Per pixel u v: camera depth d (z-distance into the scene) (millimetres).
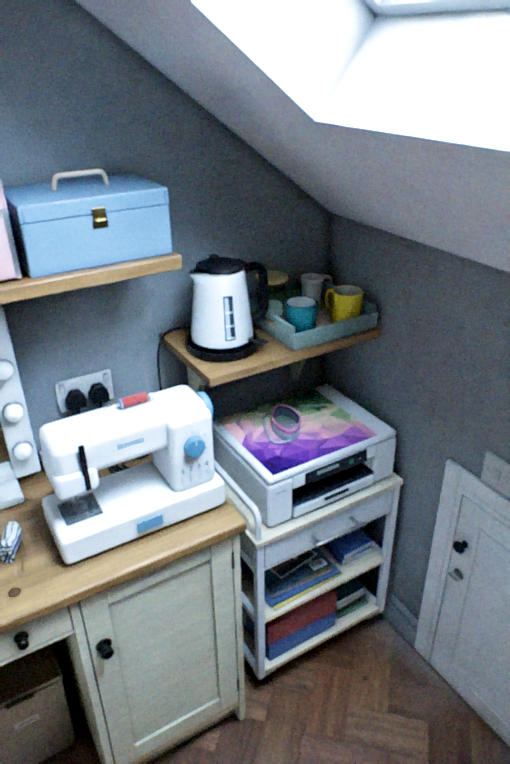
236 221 1613
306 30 994
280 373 1921
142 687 1474
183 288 1615
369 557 1868
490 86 816
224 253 1635
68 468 1194
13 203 1138
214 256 1424
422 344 1571
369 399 1831
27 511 1419
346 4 1011
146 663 1444
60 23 1219
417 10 966
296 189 1668
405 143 936
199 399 1322
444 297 1463
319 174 1415
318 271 1828
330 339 1572
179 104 1408
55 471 1190
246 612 1861
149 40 1183
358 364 1833
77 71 1271
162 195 1243
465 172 910
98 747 1596
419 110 897
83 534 1247
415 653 1936
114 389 1635
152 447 1279
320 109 1067
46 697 1563
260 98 1132
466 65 860
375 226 1596
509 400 1375
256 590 1602
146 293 1566
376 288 1670
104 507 1314
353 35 1041
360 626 2028
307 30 994
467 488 1547
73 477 1204
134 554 1294
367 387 1824
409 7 970
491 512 1496
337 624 1918
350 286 1643
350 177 1290
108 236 1221
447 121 850
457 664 1775
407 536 1847
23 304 1415
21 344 1452
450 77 874
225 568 1436
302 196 1687
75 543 1242
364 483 1671
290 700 1804
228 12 918
